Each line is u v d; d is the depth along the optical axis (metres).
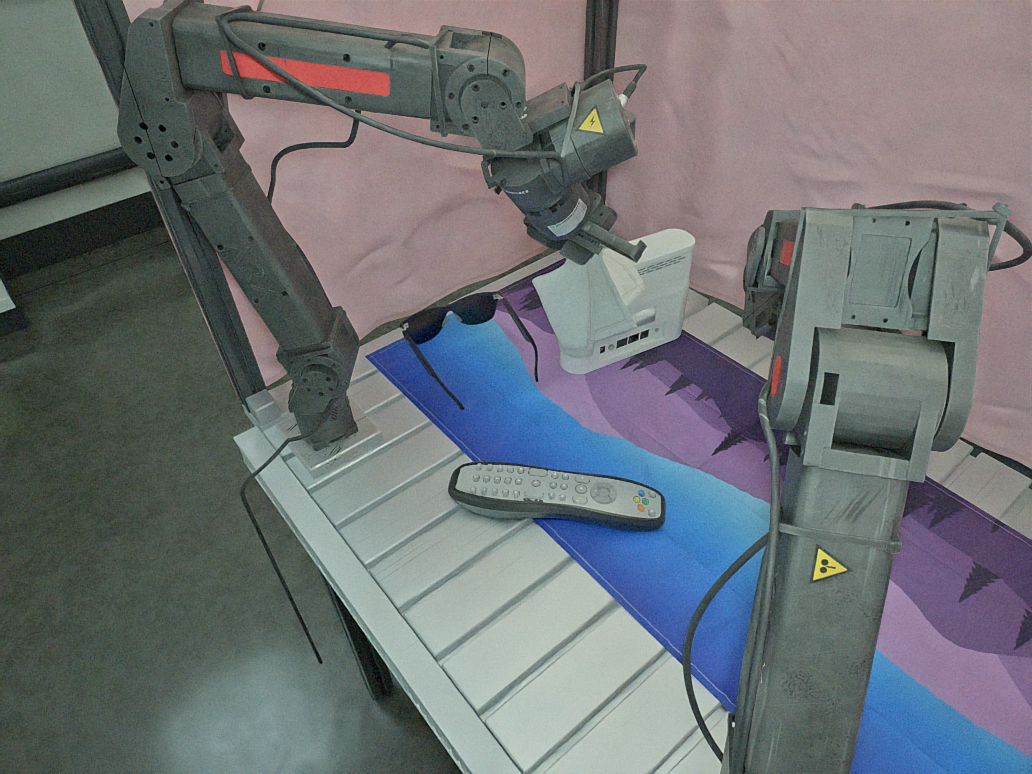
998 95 0.623
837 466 0.348
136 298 2.468
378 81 0.514
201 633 1.527
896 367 0.339
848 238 0.349
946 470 0.753
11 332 2.343
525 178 0.557
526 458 0.783
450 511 0.738
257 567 1.645
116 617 1.561
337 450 0.779
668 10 0.837
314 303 0.679
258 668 1.465
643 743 0.560
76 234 2.649
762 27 0.757
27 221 2.525
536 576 0.674
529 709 0.582
